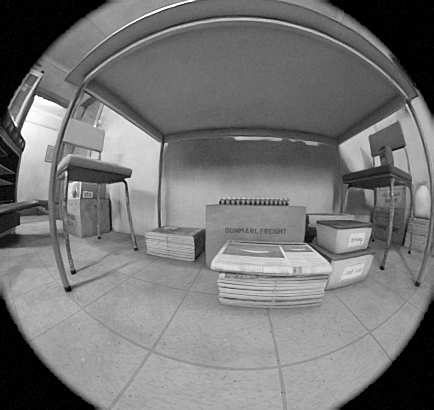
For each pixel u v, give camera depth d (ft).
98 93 0.876
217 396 0.226
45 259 0.917
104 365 0.229
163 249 2.077
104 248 2.050
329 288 0.973
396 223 1.363
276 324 0.737
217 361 0.469
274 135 2.349
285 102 1.490
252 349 0.546
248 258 1.061
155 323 0.733
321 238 1.278
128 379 0.216
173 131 2.524
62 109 4.490
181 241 1.994
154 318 0.783
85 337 0.346
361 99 0.783
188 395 0.220
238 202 1.784
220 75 1.131
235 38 0.599
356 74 0.473
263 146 2.808
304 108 1.512
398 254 0.937
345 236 0.958
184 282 1.381
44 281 0.549
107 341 0.419
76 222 2.367
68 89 2.664
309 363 0.323
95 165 1.407
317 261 0.875
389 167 0.845
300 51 0.580
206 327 0.760
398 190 1.303
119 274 1.321
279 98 1.432
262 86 1.258
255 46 0.669
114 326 0.575
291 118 1.866
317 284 0.824
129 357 0.374
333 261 0.954
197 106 1.758
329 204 2.624
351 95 0.833
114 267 1.459
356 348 0.230
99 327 0.500
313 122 1.810
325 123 1.720
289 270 0.844
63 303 0.498
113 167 1.733
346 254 0.947
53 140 5.344
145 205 3.273
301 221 1.565
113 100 1.157
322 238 1.258
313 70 0.765
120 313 0.729
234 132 2.459
